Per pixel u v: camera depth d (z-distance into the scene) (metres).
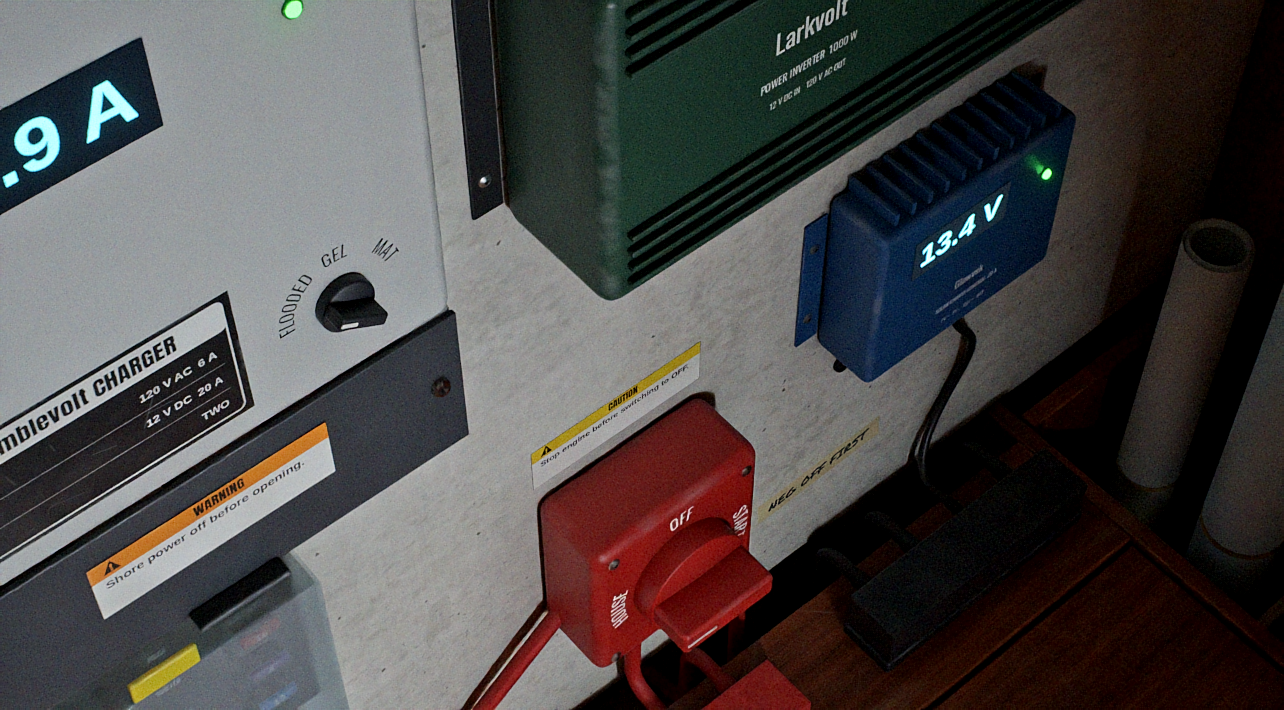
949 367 1.272
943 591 1.224
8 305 0.591
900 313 1.075
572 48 0.732
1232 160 1.356
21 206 0.571
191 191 0.613
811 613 1.262
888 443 1.281
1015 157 1.055
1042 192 1.101
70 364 0.624
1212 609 1.264
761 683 1.186
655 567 1.036
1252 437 1.222
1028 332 1.323
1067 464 1.331
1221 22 1.228
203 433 0.689
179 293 0.638
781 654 1.244
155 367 0.651
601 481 1.031
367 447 0.760
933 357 1.246
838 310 1.086
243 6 0.581
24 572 0.736
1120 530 1.298
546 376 0.961
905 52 0.855
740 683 1.186
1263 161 1.333
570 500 1.024
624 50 0.724
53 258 0.592
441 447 0.794
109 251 0.605
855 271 1.052
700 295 1.011
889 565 1.284
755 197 0.846
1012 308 1.281
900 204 1.031
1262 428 1.210
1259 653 1.248
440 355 0.755
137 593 0.719
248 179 0.627
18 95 0.545
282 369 0.697
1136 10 1.140
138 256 0.615
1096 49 1.137
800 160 0.846
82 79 0.556
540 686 1.162
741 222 0.994
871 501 1.502
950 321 1.124
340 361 0.716
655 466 1.037
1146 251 1.375
